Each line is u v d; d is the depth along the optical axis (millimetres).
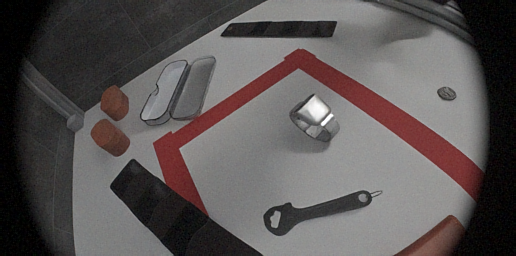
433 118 242
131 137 378
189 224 246
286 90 339
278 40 429
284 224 218
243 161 284
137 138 372
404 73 294
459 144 213
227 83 392
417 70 291
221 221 244
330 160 251
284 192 244
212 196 266
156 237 252
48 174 308
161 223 257
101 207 303
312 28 414
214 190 270
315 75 341
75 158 393
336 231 205
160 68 498
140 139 368
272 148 283
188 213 255
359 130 263
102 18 394
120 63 469
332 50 366
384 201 207
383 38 350
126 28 431
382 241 187
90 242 271
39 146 320
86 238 276
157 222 259
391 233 188
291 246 209
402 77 291
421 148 226
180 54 511
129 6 408
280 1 536
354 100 292
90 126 443
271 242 216
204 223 242
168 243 239
